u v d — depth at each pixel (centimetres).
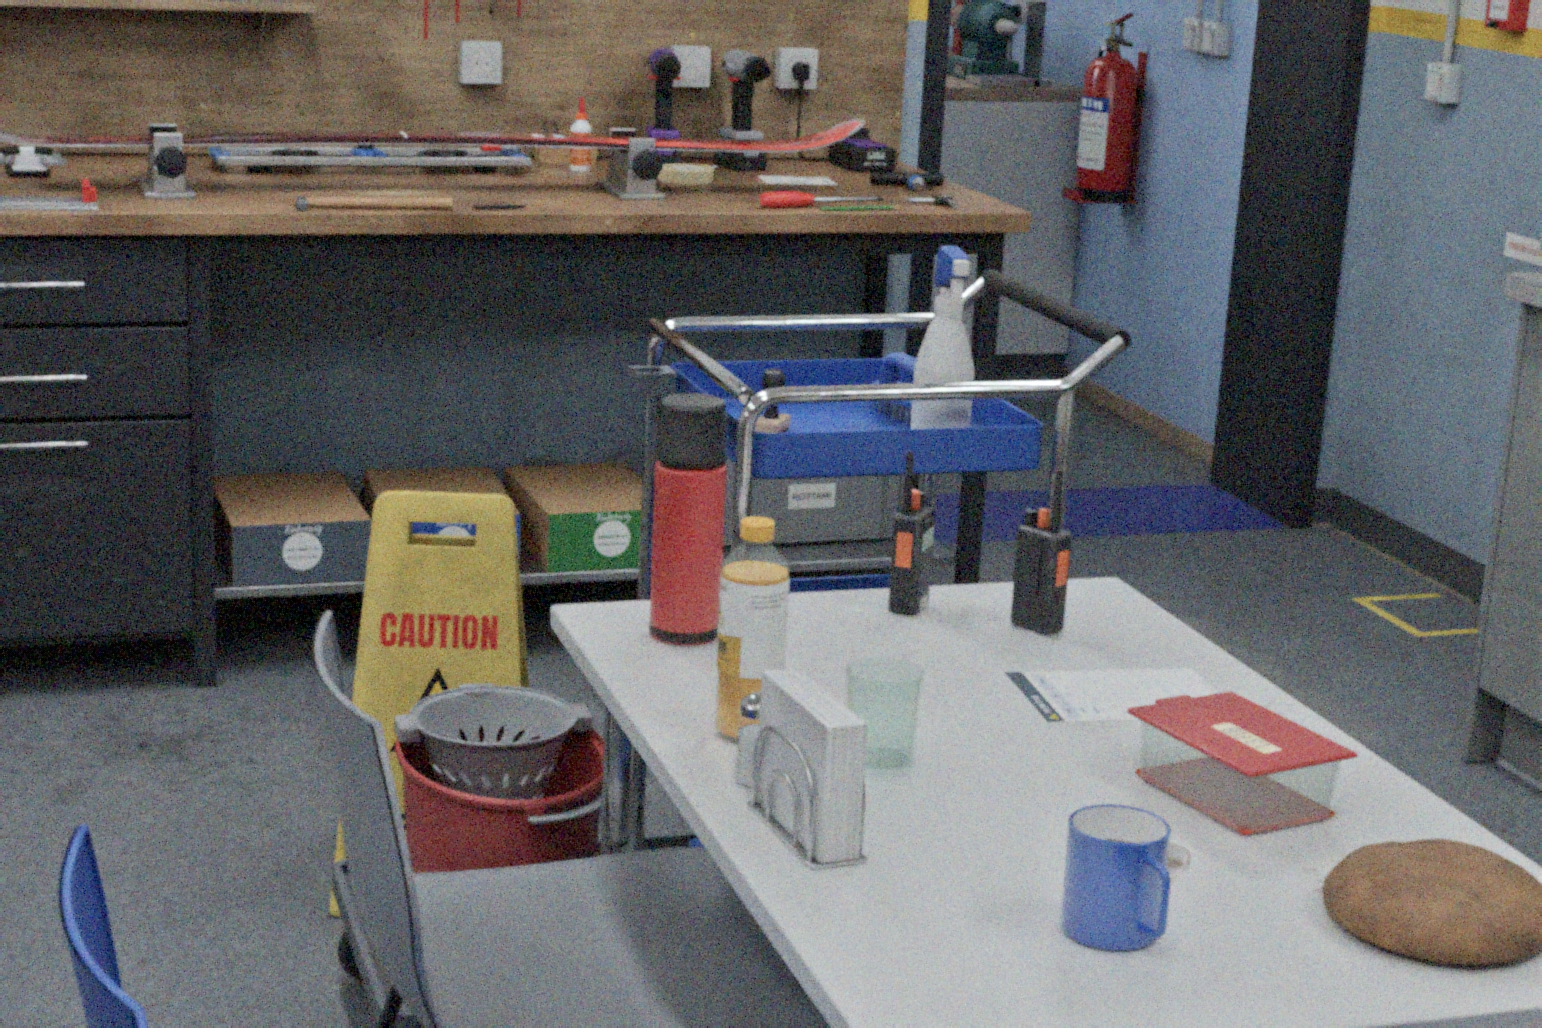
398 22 496.8
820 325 337.5
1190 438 664.3
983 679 254.4
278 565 455.3
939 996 184.0
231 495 470.1
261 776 412.3
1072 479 632.5
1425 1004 186.6
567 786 331.7
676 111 519.4
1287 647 506.1
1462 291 541.0
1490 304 531.0
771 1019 237.5
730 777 224.7
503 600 361.4
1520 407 425.1
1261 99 602.3
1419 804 226.3
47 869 372.5
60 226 417.1
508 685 361.5
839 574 541.2
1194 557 567.7
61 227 417.2
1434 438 553.7
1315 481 594.0
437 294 516.6
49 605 437.5
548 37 506.9
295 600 505.1
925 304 550.1
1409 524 564.8
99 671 458.4
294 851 383.3
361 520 458.2
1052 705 247.3
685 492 255.3
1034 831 215.7
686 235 456.3
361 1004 335.1
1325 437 592.4
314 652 235.3
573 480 492.8
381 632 360.4
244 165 480.0
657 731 235.2
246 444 513.2
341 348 513.7
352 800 226.6
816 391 293.5
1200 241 657.0
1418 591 549.6
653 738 233.4
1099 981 187.7
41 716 434.5
